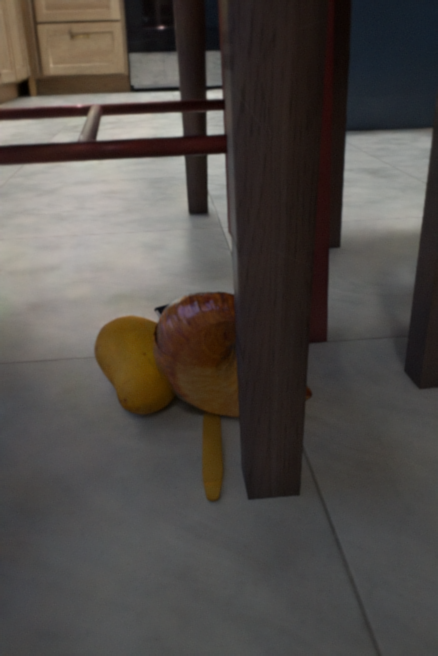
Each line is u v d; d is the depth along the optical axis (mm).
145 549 395
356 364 611
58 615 351
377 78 2052
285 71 322
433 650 324
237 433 509
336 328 687
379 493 438
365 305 744
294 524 412
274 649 328
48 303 777
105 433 515
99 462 479
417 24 1998
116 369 527
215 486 446
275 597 358
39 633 340
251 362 390
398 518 414
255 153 337
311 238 360
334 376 590
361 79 2049
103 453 490
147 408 513
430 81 2072
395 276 830
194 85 1072
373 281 816
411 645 327
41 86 4013
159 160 1693
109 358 535
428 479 450
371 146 1812
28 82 4311
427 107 2104
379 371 597
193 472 465
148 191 1345
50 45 3844
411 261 883
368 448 486
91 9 3788
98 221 1129
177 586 368
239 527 411
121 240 1016
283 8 309
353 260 894
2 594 366
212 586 367
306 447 489
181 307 437
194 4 1020
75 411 547
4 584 372
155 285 824
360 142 1886
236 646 330
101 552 394
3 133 2325
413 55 2034
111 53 3894
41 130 2372
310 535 403
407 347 583
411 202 1194
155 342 464
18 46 3618
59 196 1325
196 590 365
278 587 365
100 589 367
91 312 747
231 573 376
